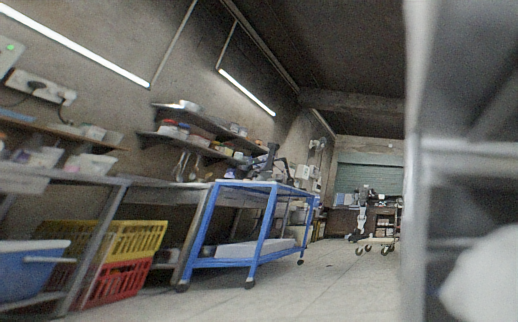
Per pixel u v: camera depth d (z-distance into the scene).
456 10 0.287
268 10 2.877
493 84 0.441
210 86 2.484
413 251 0.484
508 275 0.249
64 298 1.162
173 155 2.143
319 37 3.295
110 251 1.335
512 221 0.675
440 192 0.652
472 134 0.569
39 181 1.043
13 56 1.186
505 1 0.274
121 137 1.653
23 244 1.049
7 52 1.167
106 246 1.390
